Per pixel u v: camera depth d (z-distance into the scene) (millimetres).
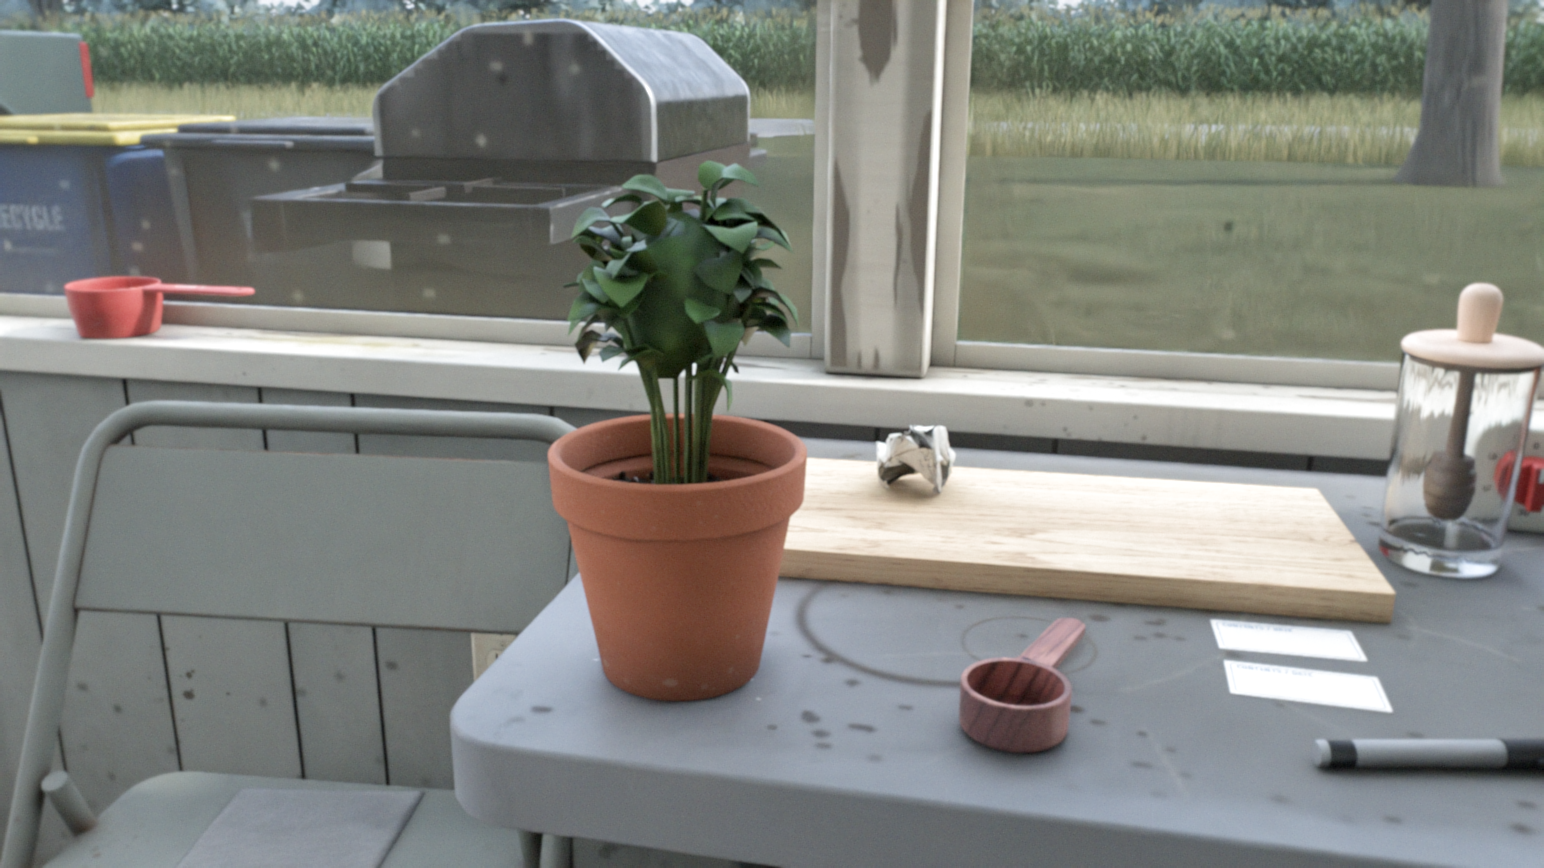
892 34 1007
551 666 657
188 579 1008
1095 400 1019
